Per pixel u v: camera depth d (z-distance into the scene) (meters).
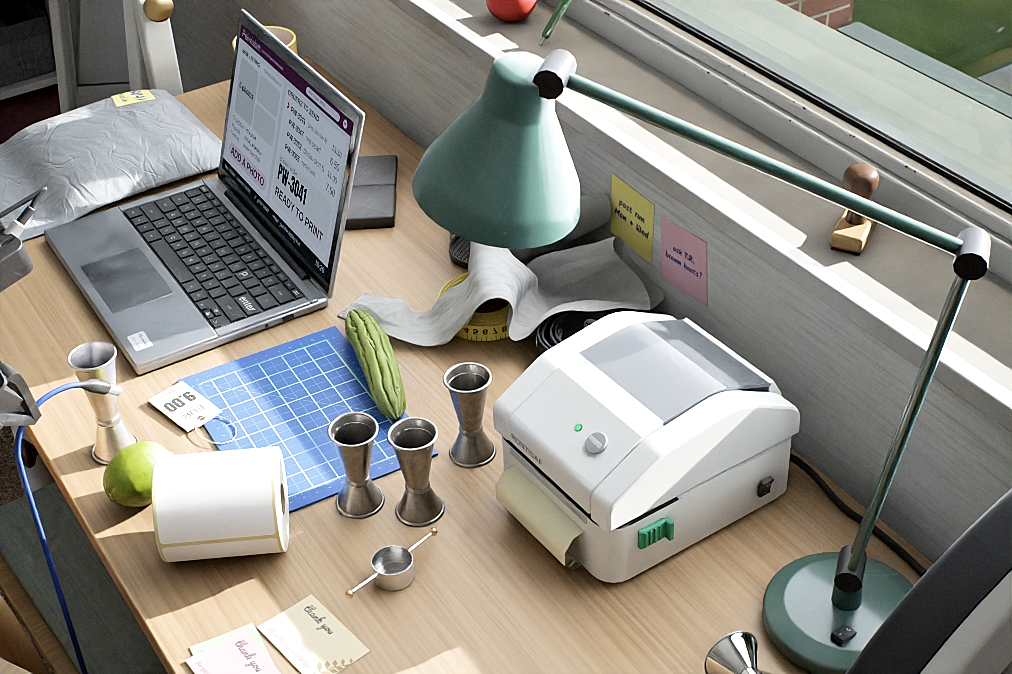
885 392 1.325
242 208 1.751
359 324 1.522
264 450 1.292
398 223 1.745
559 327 1.522
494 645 1.221
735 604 1.246
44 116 3.130
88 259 1.681
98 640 1.594
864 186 1.304
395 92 2.009
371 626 1.244
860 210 0.992
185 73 2.808
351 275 1.662
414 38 1.899
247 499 1.259
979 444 1.241
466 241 1.639
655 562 1.274
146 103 1.914
